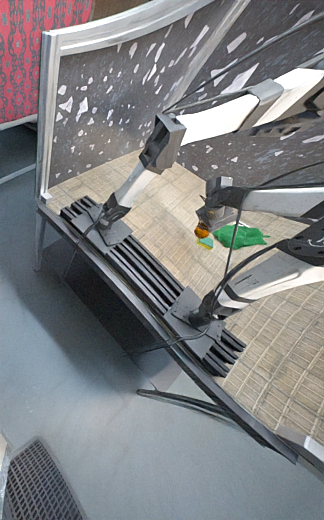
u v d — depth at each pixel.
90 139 0.894
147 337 1.160
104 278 0.807
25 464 1.045
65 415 1.140
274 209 0.428
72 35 0.452
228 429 1.090
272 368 0.597
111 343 1.367
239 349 0.585
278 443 0.520
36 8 0.968
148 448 1.035
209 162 1.040
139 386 1.207
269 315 0.683
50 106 0.597
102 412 1.139
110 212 0.702
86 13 1.133
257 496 0.996
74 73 0.570
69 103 0.661
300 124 0.493
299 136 0.828
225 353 0.578
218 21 0.819
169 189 1.045
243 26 0.822
